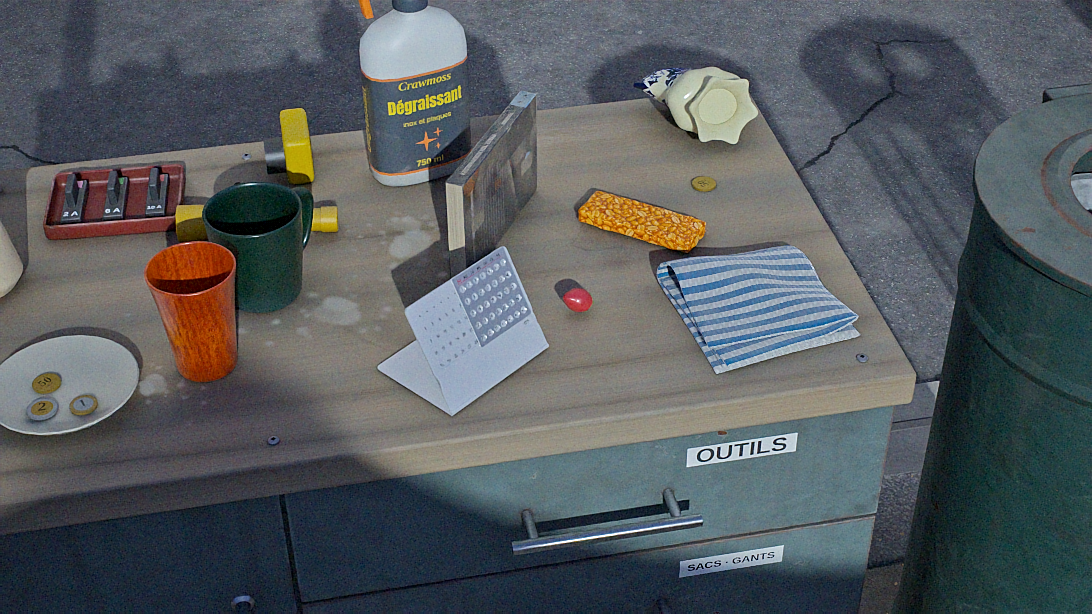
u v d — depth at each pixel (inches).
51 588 51.83
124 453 50.47
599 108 66.92
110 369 53.49
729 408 52.36
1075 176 70.89
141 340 54.96
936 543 73.03
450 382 51.53
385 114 60.04
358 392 52.69
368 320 55.72
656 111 66.69
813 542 58.02
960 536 70.74
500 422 51.45
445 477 52.28
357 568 54.11
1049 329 61.18
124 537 51.08
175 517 50.99
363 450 50.47
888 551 94.56
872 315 55.66
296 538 52.65
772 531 57.28
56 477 49.63
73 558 51.21
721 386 52.74
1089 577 66.67
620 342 54.62
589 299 55.36
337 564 53.79
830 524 57.59
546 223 60.29
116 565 51.78
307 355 54.23
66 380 53.14
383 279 57.60
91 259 58.75
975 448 67.69
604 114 66.54
